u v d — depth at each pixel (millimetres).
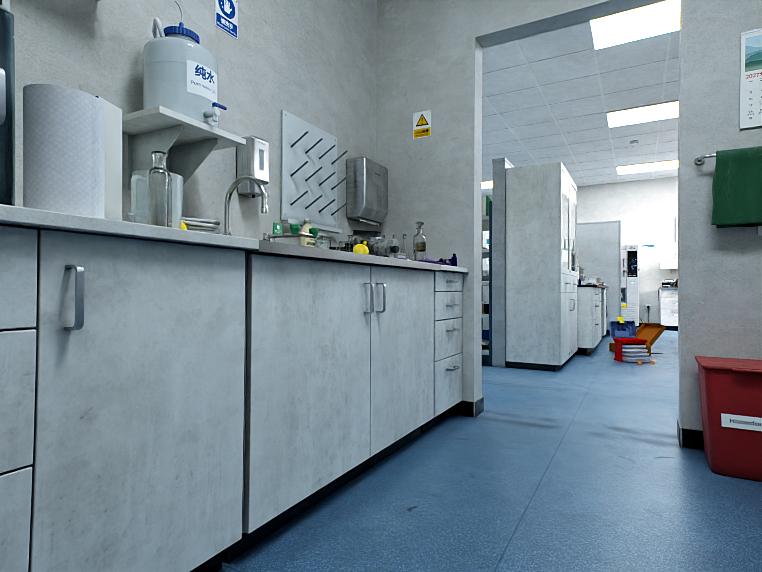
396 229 3009
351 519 1525
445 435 2400
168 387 1042
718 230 2223
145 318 994
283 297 1376
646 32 4228
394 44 3035
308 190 2419
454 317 2654
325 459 1558
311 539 1405
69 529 868
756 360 2081
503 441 2313
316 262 1517
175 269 1058
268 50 2190
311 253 1436
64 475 860
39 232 827
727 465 1919
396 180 3014
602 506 1635
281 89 2266
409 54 2984
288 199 2280
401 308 2061
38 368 823
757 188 2080
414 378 2177
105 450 923
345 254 1603
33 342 816
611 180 9839
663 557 1335
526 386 3641
